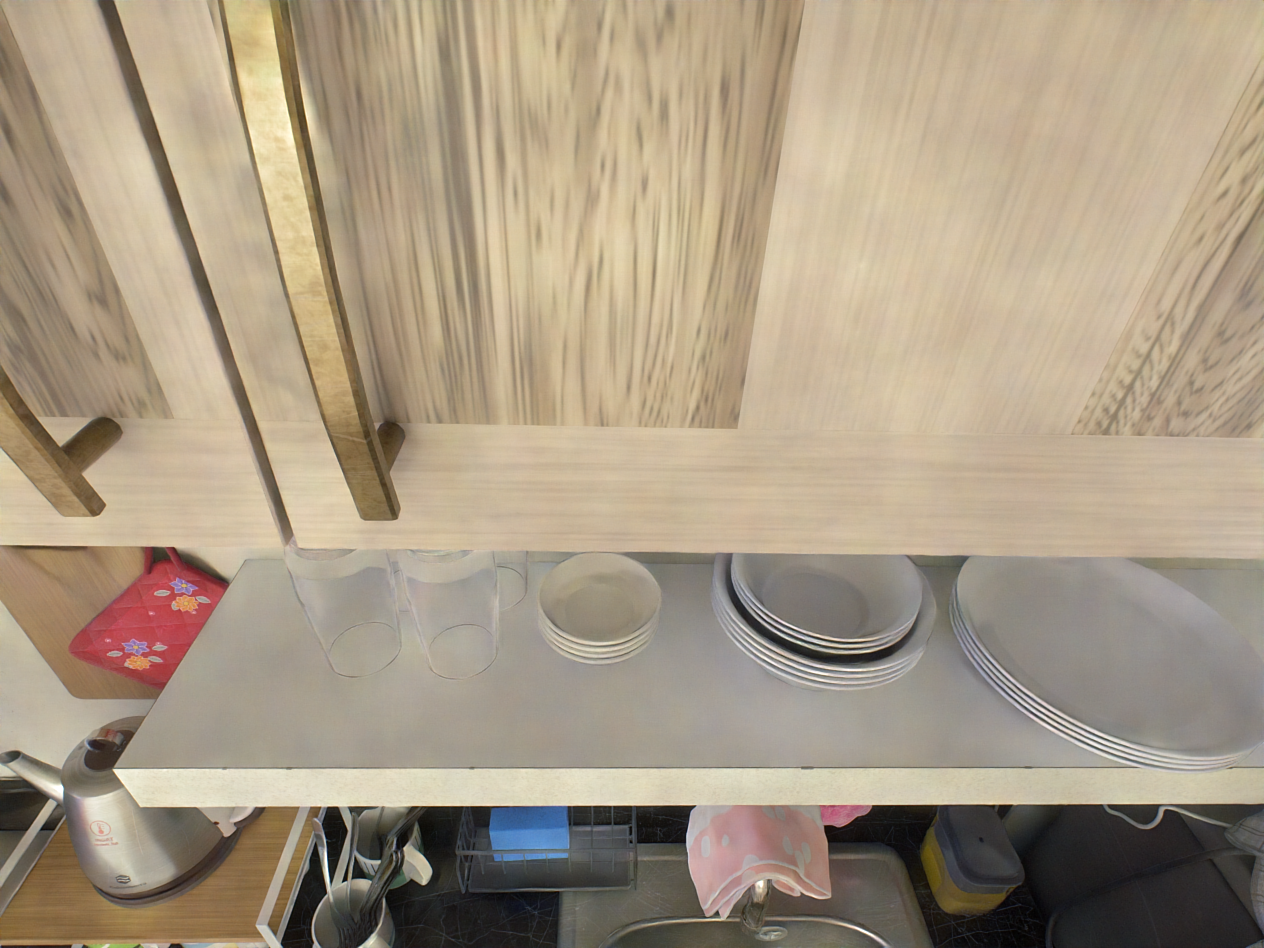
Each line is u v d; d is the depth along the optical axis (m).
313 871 0.922
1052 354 0.214
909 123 0.174
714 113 0.172
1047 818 1.037
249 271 0.193
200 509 0.244
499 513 0.248
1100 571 0.669
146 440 0.226
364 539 0.254
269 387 0.215
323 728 0.533
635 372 0.215
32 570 0.665
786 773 0.522
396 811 0.932
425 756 0.516
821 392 0.221
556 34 0.161
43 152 0.174
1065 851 0.890
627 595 0.619
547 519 0.250
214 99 0.168
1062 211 0.188
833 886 0.926
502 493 0.242
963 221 0.189
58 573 0.668
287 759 0.510
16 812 0.925
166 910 0.746
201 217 0.184
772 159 0.178
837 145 0.177
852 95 0.170
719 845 0.721
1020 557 0.680
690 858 0.774
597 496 0.244
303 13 0.158
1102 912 0.824
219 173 0.178
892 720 0.556
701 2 0.158
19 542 0.251
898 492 0.246
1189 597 0.627
